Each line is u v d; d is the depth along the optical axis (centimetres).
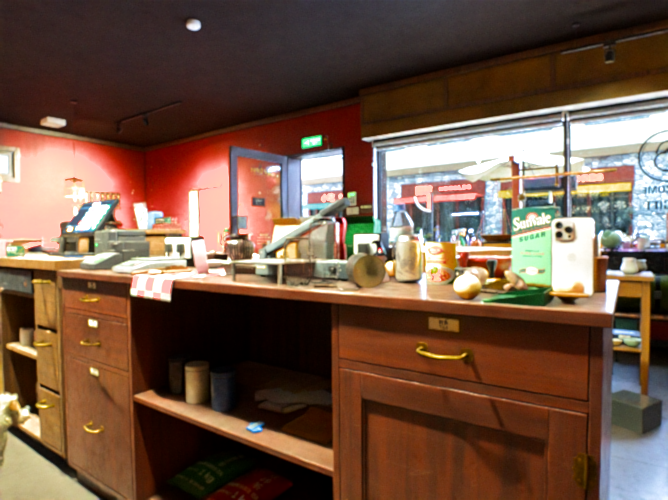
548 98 393.6
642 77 351.6
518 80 408.2
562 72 386.2
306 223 122.0
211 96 522.6
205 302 163.7
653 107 365.1
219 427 115.4
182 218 744.1
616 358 323.7
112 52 393.6
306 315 162.6
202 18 336.4
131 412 139.9
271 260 119.4
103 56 401.6
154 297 125.7
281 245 128.2
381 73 456.1
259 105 561.1
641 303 268.7
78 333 160.0
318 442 106.4
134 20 336.6
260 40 376.4
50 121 594.4
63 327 167.4
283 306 169.2
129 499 142.3
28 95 502.7
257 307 177.4
